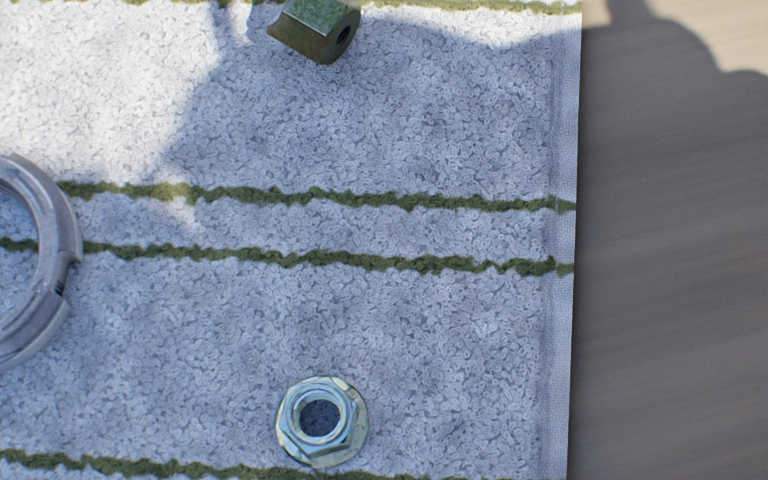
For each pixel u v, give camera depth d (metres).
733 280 0.394
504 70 0.408
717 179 0.402
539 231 0.394
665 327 0.390
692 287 0.393
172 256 0.392
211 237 0.394
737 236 0.397
